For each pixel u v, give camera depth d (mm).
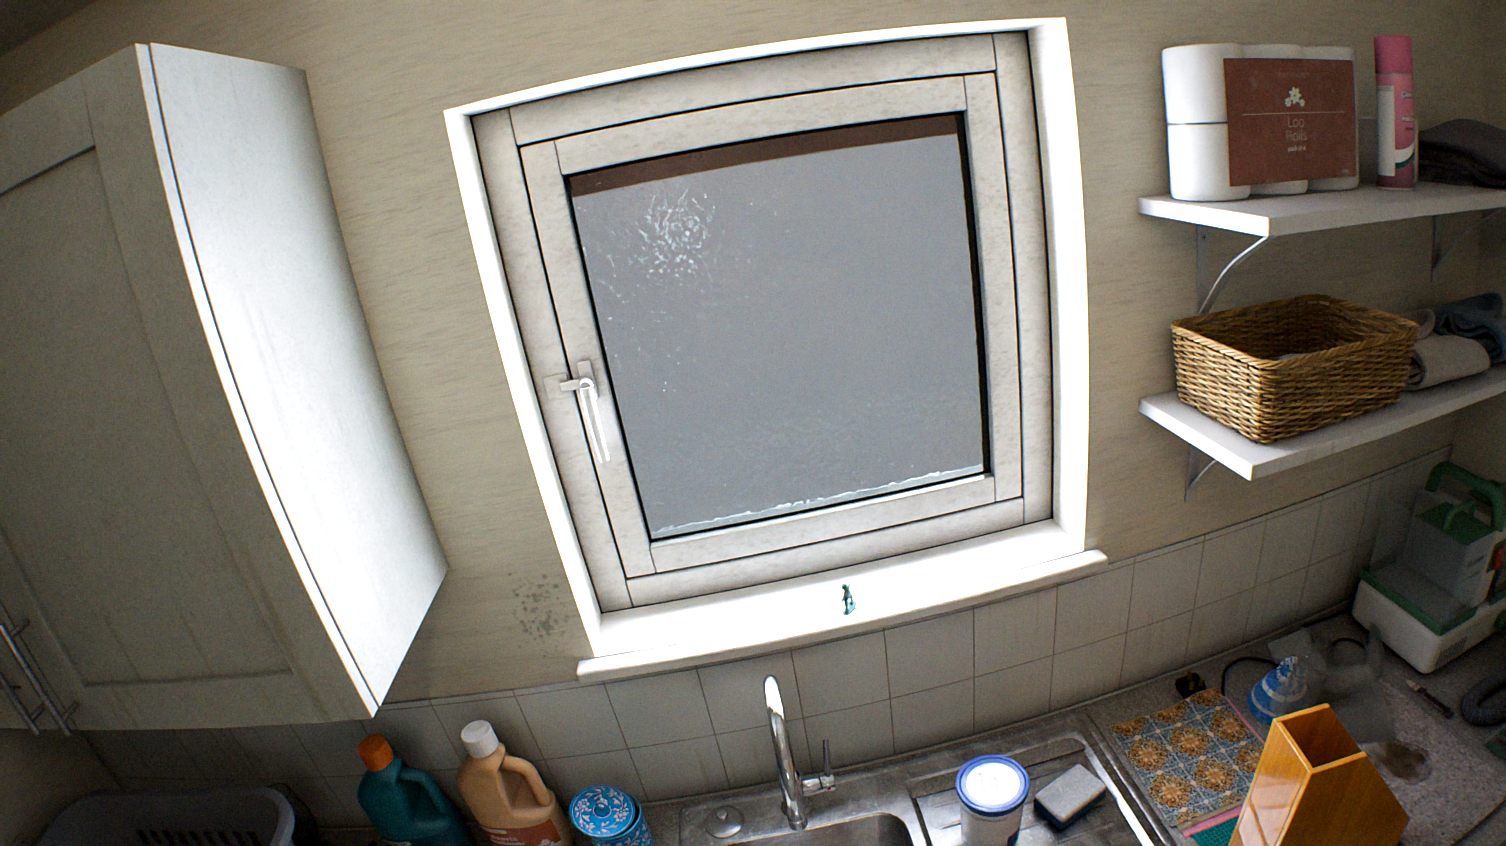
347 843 1084
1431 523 936
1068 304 992
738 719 1103
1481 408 1037
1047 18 806
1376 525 1155
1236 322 940
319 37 722
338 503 702
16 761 833
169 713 646
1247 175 759
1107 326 952
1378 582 1061
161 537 584
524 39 758
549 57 768
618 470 1072
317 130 757
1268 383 747
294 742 1048
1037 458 1140
